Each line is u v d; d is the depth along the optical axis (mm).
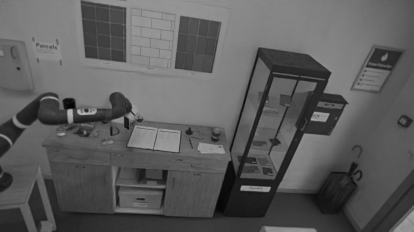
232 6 1882
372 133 2690
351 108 2486
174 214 2454
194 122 2433
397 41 2134
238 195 2442
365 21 2019
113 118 1569
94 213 2438
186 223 2515
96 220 2379
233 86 2252
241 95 2309
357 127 2627
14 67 1921
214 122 2451
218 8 1866
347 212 2924
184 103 2309
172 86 2206
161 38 1946
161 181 2342
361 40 2105
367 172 2712
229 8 1875
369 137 2719
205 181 2229
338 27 2030
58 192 2170
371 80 2319
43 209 2383
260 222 2668
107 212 2365
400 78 2339
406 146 2302
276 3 1894
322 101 2263
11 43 1833
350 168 2759
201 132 2351
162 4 1821
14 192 1582
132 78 2137
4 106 2188
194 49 2014
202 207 2426
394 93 2427
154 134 2193
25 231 1943
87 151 1947
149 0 1800
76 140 1973
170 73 2119
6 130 1524
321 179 3036
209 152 2119
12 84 1994
